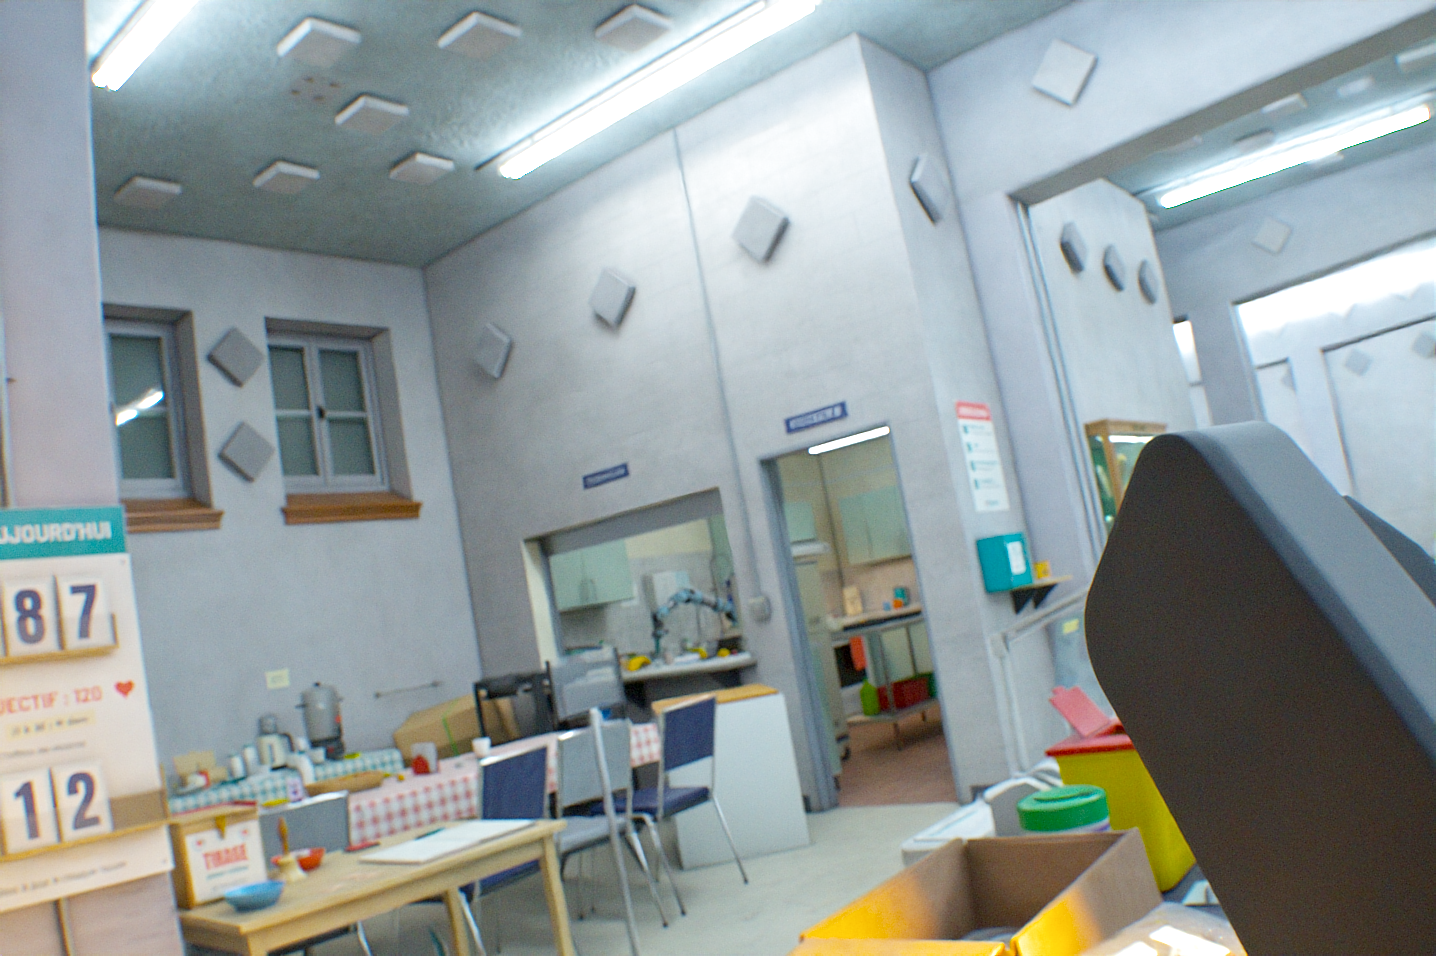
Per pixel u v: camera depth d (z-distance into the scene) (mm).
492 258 7845
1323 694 53
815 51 6083
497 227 7807
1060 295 7528
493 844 2720
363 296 7876
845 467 11837
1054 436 6120
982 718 5561
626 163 7017
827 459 11977
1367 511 64
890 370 5860
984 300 6366
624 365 7056
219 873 2466
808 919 4119
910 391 5788
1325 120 8424
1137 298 9030
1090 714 1556
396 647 7477
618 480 7108
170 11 4527
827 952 953
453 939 3144
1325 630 53
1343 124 8575
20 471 1990
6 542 1911
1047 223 7660
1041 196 6442
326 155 6216
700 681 6717
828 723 6815
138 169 5868
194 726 6261
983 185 6348
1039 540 6187
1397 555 62
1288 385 15214
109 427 2149
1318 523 58
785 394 6286
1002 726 5499
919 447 5762
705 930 4216
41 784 1845
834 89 6032
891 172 5872
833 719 7856
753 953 3818
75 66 2222
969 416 5946
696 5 5386
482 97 5920
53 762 1892
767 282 6347
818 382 6145
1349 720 52
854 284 5986
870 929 1084
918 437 5765
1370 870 51
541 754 3943
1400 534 63
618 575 8822
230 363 6869
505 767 3766
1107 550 74
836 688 7972
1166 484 66
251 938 2217
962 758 5633
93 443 2115
